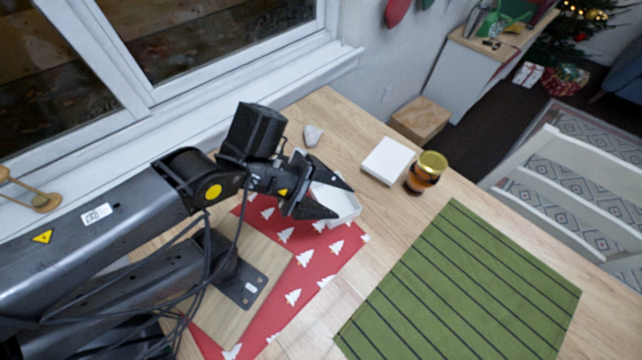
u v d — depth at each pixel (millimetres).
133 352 1017
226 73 784
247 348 449
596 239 1339
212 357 441
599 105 1977
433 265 536
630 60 1682
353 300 496
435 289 509
